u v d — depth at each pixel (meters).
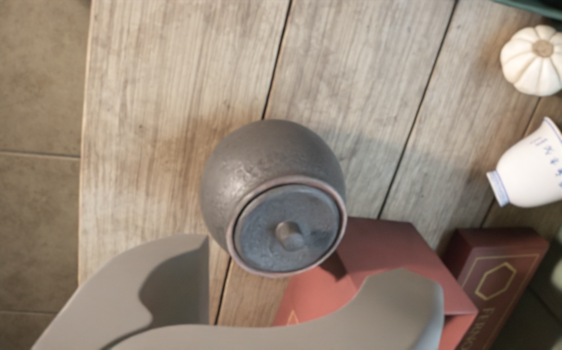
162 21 0.293
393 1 0.323
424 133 0.387
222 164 0.295
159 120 0.327
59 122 1.164
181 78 0.316
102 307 0.114
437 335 0.118
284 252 0.304
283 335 0.108
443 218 0.443
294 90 0.340
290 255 0.306
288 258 0.307
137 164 0.339
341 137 0.370
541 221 0.488
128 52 0.298
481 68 0.369
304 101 0.346
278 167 0.283
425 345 0.109
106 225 0.358
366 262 0.357
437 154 0.402
